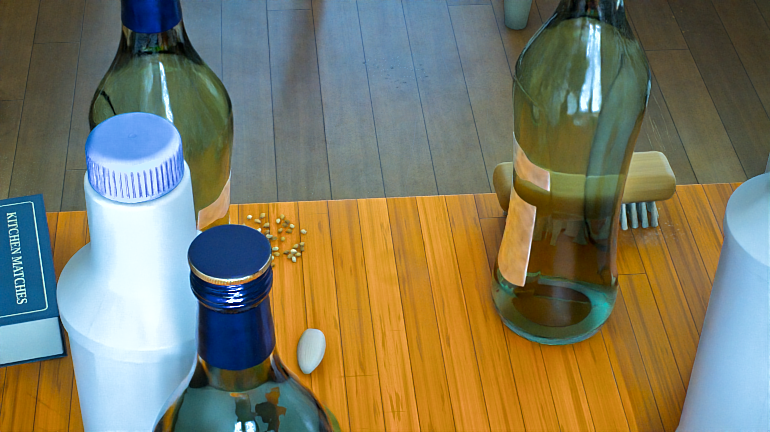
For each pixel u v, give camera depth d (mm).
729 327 721
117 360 633
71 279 648
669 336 929
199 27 2586
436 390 889
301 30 2585
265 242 546
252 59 2513
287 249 985
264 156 2307
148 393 648
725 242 714
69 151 2306
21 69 2476
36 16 2603
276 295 950
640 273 974
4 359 893
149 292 628
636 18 2641
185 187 613
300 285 958
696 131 2383
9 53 2512
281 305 943
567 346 921
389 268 973
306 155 2311
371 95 2439
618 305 950
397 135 2357
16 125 2355
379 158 2310
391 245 990
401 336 924
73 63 2492
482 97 2442
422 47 2553
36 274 908
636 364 910
